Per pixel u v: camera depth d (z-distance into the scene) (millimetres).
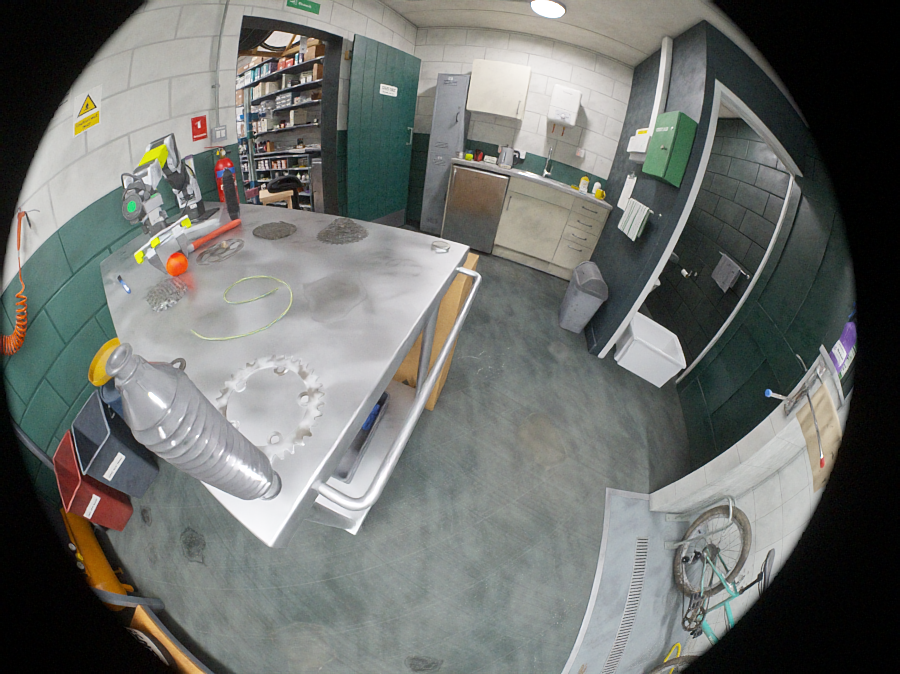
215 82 546
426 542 733
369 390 273
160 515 474
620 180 1595
